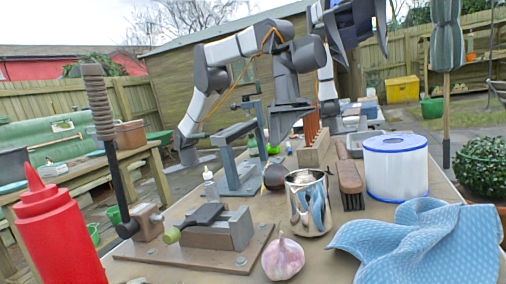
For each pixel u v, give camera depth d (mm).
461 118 4136
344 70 4488
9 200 1244
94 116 377
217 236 395
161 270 393
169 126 5449
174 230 346
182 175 3855
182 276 372
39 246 266
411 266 294
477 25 5456
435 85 6556
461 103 5227
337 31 516
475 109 4548
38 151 2914
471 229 298
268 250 333
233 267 357
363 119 1436
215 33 4690
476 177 1321
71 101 4236
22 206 261
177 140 887
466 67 6377
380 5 489
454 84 6129
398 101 6536
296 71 570
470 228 299
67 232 279
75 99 4298
